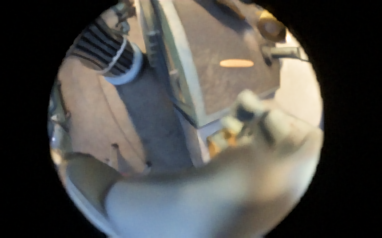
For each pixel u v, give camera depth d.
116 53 0.323
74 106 0.651
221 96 0.187
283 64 0.237
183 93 0.226
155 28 0.192
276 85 0.260
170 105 1.161
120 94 0.899
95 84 0.718
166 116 1.198
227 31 0.129
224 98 0.191
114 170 0.058
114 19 0.416
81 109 0.723
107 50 0.251
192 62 0.146
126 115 1.015
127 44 0.384
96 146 0.974
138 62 0.662
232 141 0.490
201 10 0.094
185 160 1.615
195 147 0.670
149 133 1.206
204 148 0.512
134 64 0.642
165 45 0.182
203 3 0.084
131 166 1.304
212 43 0.135
